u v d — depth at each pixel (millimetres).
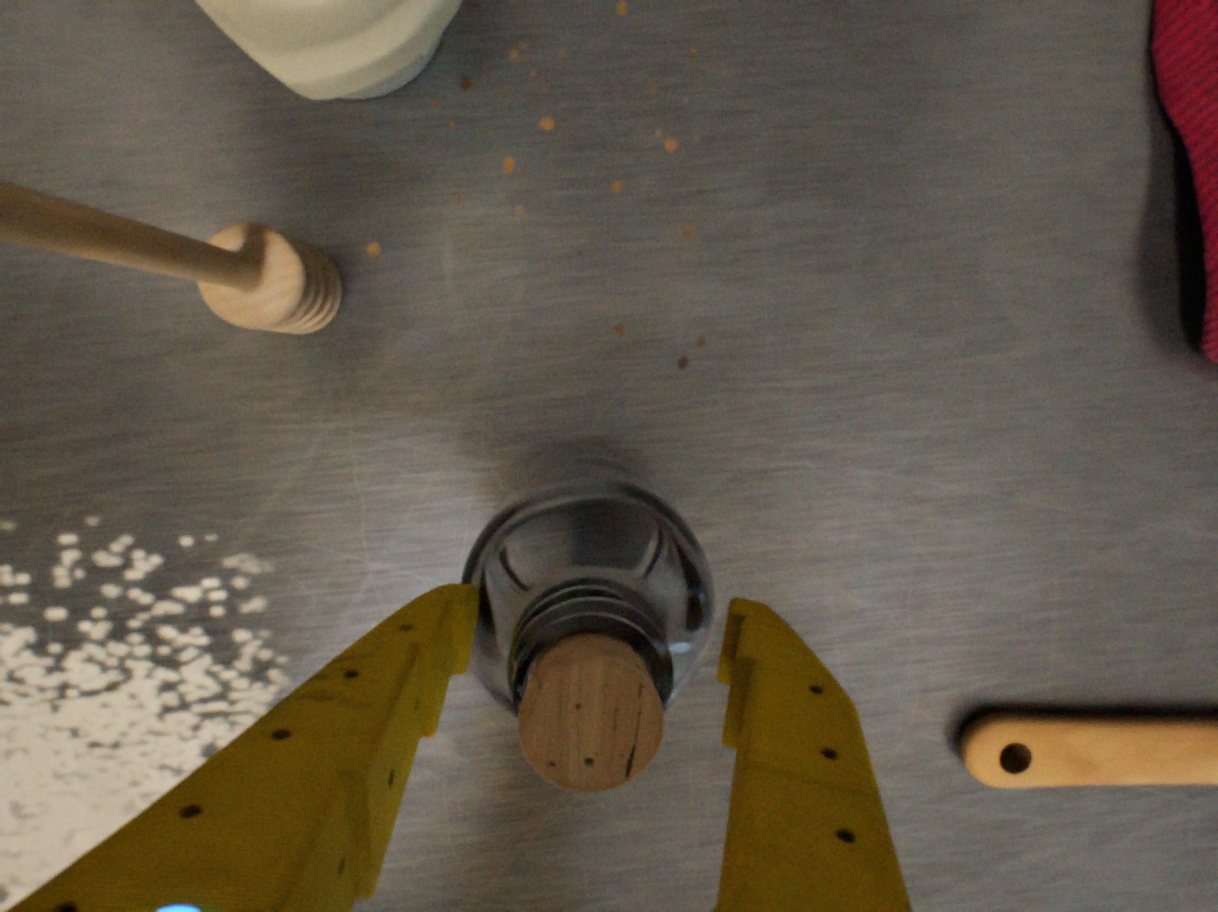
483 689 180
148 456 170
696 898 188
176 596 174
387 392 171
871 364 175
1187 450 180
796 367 174
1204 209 164
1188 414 179
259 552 174
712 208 169
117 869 54
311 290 149
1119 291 175
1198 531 183
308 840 58
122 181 163
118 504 171
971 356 176
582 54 164
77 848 179
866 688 184
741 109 167
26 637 173
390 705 74
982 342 175
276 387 170
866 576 181
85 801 178
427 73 163
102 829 179
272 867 55
